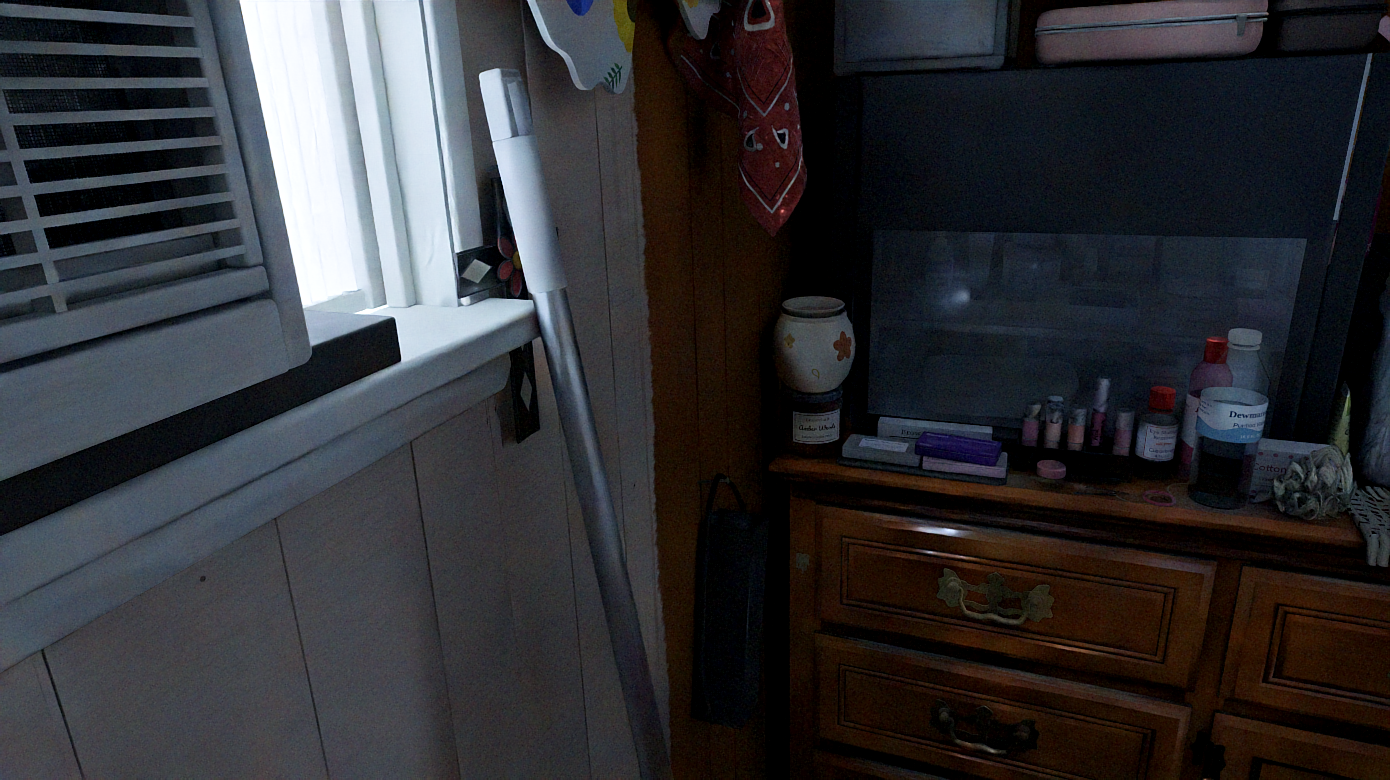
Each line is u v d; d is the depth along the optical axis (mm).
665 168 859
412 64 526
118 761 380
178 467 339
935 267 1229
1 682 334
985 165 1273
